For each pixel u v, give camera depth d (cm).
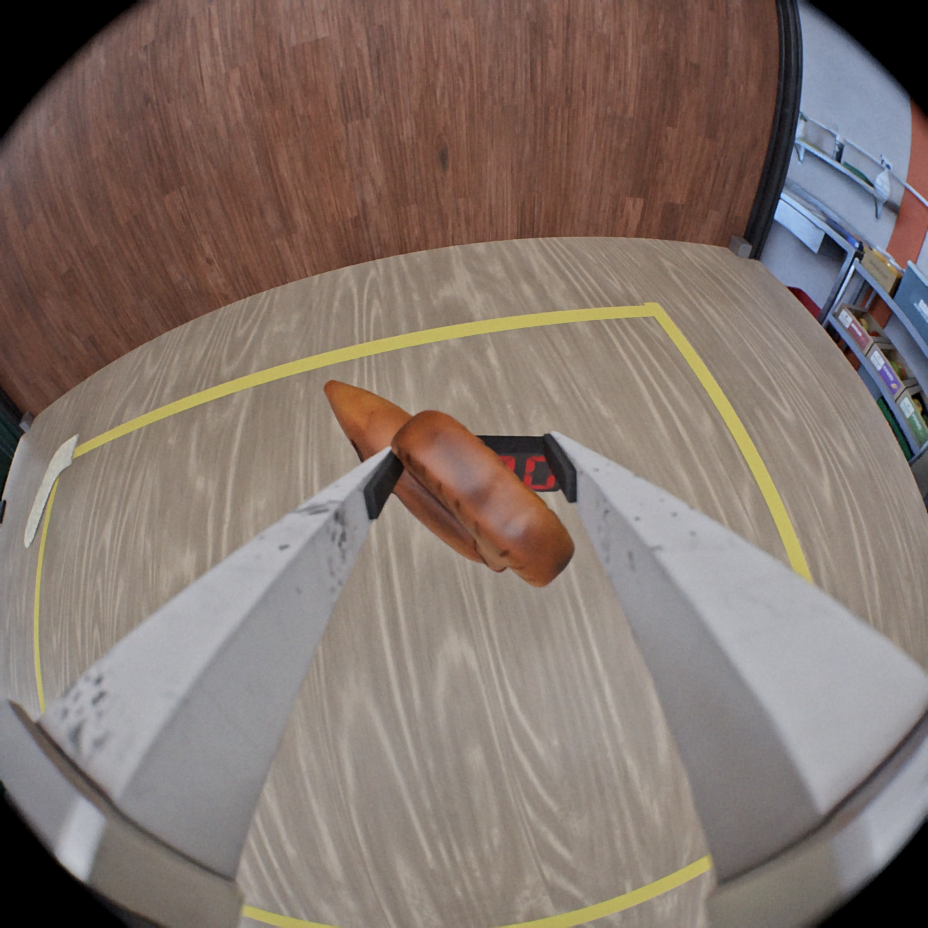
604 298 48.6
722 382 40.5
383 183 44.7
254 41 16.7
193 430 39.7
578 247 56.5
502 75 31.7
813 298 150.9
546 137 41.7
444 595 29.7
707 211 54.0
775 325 47.6
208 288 49.6
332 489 7.4
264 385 42.5
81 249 29.3
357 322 47.3
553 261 53.8
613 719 23.9
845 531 29.3
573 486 7.6
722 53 20.7
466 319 46.4
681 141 40.9
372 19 19.9
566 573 30.3
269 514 33.7
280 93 26.8
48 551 30.4
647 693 24.6
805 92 55.1
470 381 40.9
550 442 9.6
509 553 8.1
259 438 38.4
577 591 29.4
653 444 36.2
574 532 32.0
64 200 19.0
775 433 36.5
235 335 48.7
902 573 24.6
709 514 32.1
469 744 23.6
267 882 14.0
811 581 27.2
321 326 47.5
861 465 33.5
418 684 26.1
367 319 47.5
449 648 27.6
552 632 27.9
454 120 37.8
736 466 34.5
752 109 30.4
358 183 43.7
